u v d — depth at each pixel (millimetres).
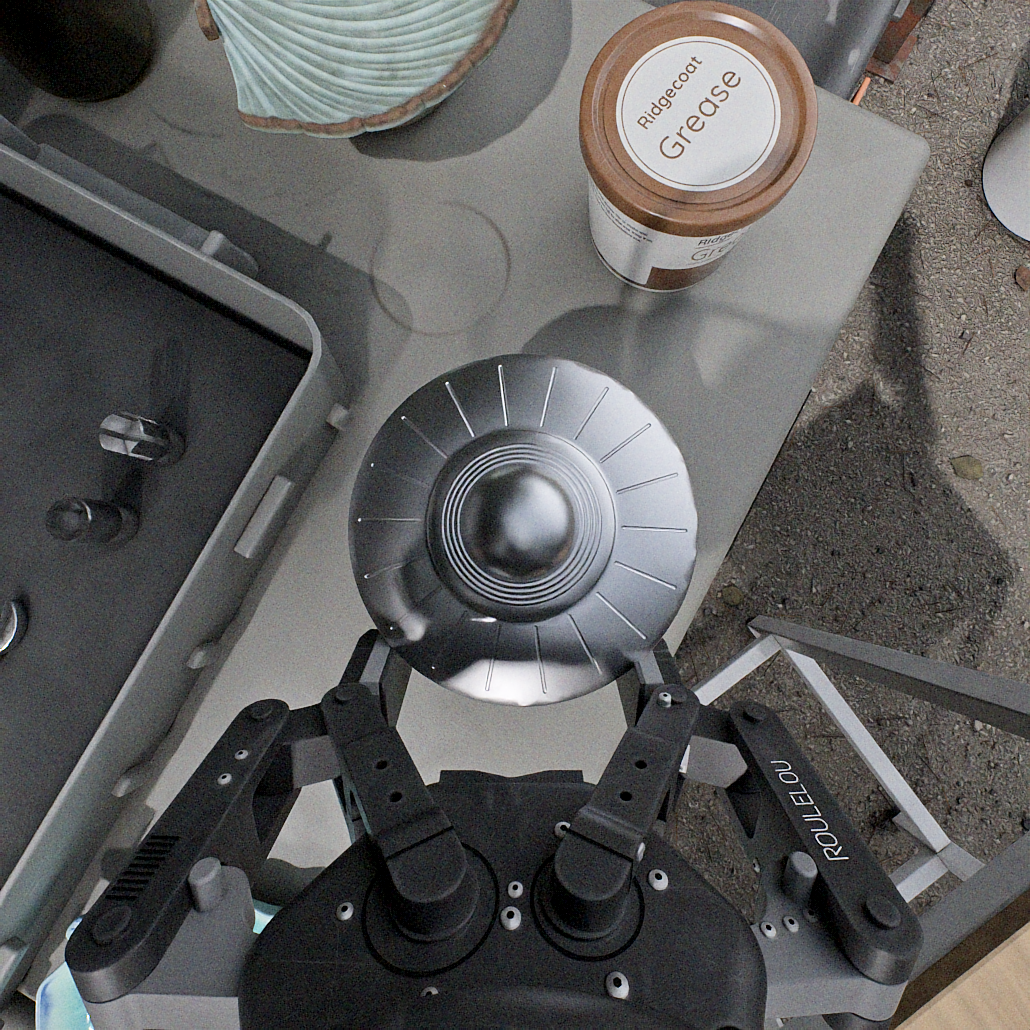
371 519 162
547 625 154
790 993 92
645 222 221
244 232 296
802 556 1021
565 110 299
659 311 289
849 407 1042
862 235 291
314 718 140
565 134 298
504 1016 58
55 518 228
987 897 315
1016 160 990
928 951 310
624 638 157
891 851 976
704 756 140
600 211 249
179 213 298
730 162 217
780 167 217
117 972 85
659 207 215
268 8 241
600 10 304
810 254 291
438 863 92
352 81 243
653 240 238
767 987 90
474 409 161
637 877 100
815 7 468
